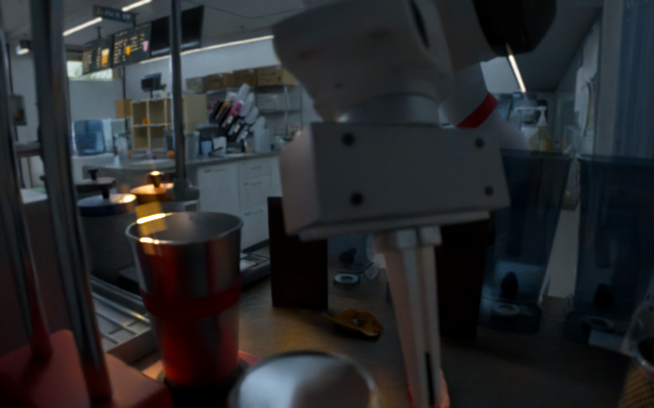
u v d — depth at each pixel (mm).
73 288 196
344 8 154
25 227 236
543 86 3953
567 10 1242
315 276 590
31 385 223
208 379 326
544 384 395
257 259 727
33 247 333
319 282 592
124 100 4617
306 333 528
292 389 169
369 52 171
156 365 397
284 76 6010
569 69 2351
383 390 406
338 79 201
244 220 3382
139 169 2469
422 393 206
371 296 640
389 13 149
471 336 497
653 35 780
